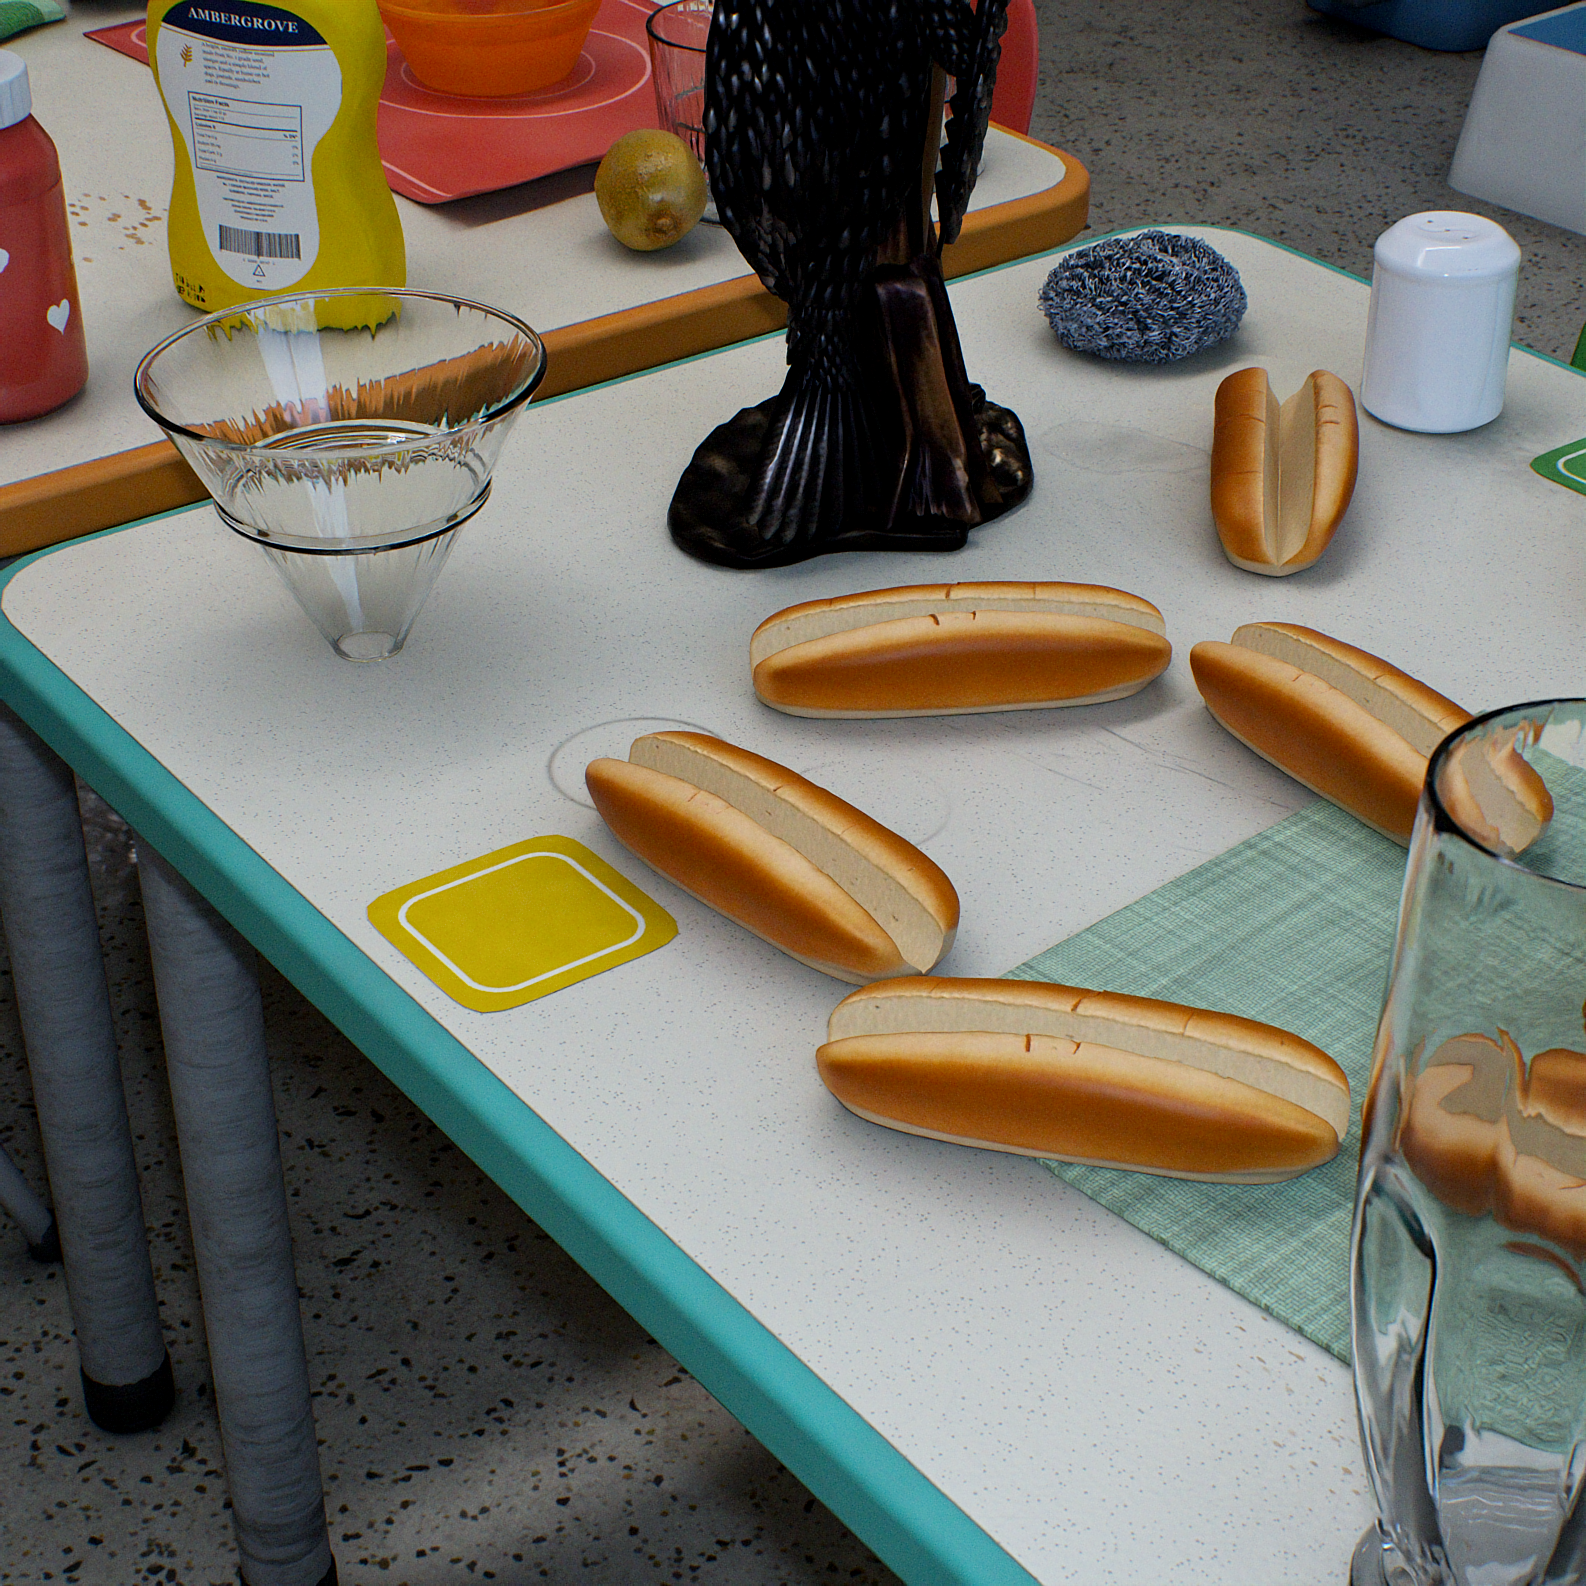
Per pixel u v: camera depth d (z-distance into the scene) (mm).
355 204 1213
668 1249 750
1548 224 2683
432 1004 837
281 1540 1262
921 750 950
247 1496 1251
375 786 935
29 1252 1516
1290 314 1243
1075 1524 668
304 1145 1587
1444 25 3071
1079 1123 752
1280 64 3063
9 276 1129
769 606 1032
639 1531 1350
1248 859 890
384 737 960
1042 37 3145
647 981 845
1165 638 967
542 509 1097
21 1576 1331
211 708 977
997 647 947
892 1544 681
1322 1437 690
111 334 1238
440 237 1325
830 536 1061
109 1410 1396
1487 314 1118
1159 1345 716
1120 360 1205
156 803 934
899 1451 688
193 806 928
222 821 920
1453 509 1090
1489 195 2730
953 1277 738
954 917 837
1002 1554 662
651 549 1069
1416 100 2966
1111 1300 730
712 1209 761
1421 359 1127
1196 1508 671
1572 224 2668
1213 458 1072
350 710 975
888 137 994
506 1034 825
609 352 1247
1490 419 1145
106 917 1771
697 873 860
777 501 1040
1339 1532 665
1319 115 2932
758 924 853
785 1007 834
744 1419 724
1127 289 1191
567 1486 1374
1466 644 1005
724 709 973
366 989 846
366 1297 1485
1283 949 851
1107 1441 689
